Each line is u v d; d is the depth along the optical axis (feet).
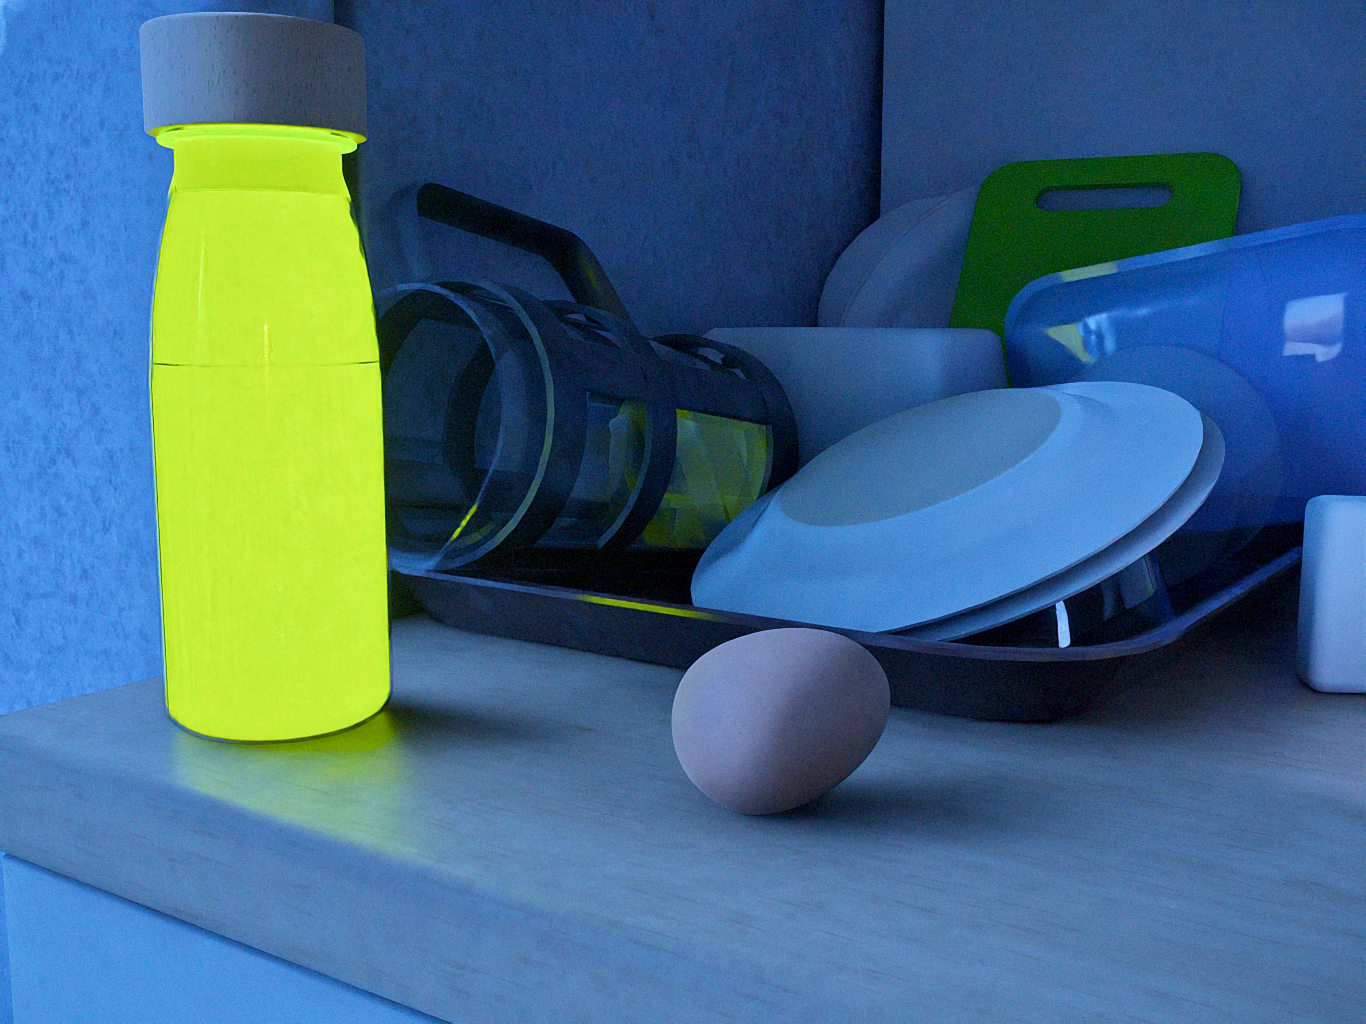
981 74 2.798
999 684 1.332
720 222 2.519
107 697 1.468
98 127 1.751
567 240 1.993
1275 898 0.969
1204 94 2.568
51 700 1.962
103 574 1.857
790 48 2.668
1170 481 1.466
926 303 2.774
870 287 2.791
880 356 2.005
